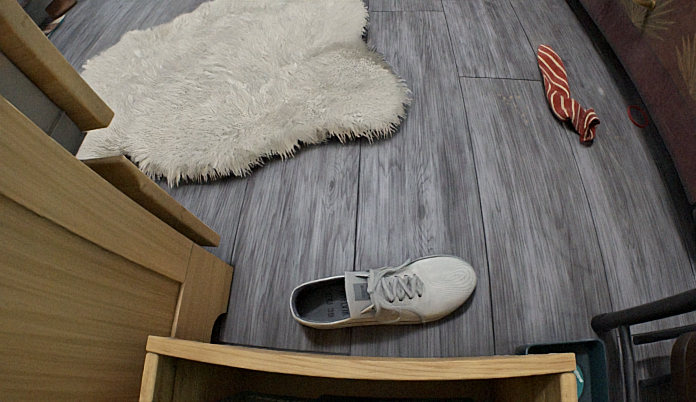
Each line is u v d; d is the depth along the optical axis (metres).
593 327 0.377
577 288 0.409
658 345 0.355
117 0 1.008
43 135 0.162
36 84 0.171
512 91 0.582
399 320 0.372
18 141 0.143
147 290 0.279
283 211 0.499
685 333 0.279
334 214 0.491
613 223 0.446
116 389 0.220
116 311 0.235
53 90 0.179
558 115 0.532
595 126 0.501
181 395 0.247
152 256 0.282
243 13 0.699
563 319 0.392
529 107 0.562
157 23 0.838
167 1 0.908
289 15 0.678
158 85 0.622
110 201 0.229
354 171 0.523
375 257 0.456
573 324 0.387
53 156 0.171
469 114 0.561
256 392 0.362
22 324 0.145
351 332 0.412
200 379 0.281
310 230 0.482
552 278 0.419
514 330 0.394
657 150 0.501
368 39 0.681
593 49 0.639
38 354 0.153
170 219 0.333
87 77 0.687
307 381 0.370
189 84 0.602
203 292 0.373
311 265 0.457
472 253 0.447
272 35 0.623
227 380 0.335
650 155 0.497
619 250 0.426
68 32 0.957
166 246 0.305
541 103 0.565
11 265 0.142
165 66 0.640
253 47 0.624
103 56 0.708
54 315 0.172
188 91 0.578
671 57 0.391
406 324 0.411
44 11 1.098
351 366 0.214
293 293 0.365
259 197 0.514
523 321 0.398
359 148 0.543
